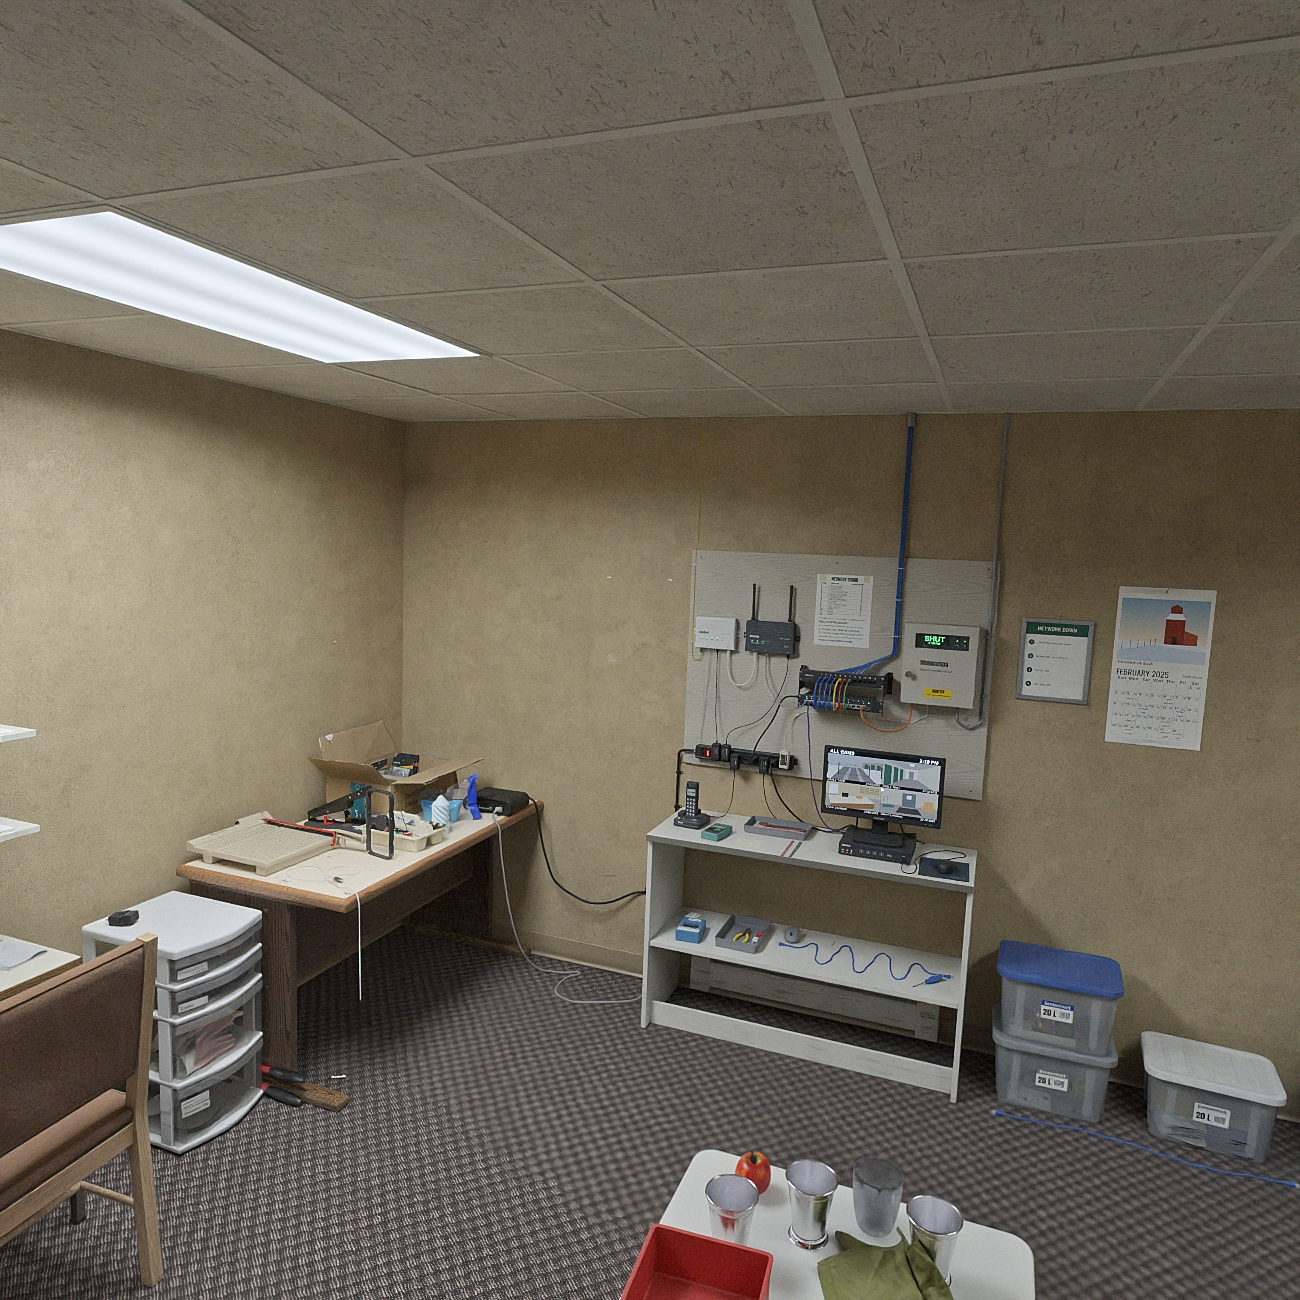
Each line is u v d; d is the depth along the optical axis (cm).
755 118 112.6
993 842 344.0
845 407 332.5
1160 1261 249.5
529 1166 277.6
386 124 118.8
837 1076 331.8
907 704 348.8
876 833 341.8
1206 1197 275.6
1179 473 310.6
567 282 187.1
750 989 378.1
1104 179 126.9
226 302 213.2
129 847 302.9
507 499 405.1
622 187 136.6
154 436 299.7
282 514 355.0
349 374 304.8
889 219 145.2
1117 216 140.2
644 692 390.0
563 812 409.8
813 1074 332.5
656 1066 333.7
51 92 113.5
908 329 215.0
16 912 269.0
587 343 243.6
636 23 93.6
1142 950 328.8
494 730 418.8
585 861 408.1
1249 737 310.5
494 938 429.2
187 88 111.1
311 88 109.5
